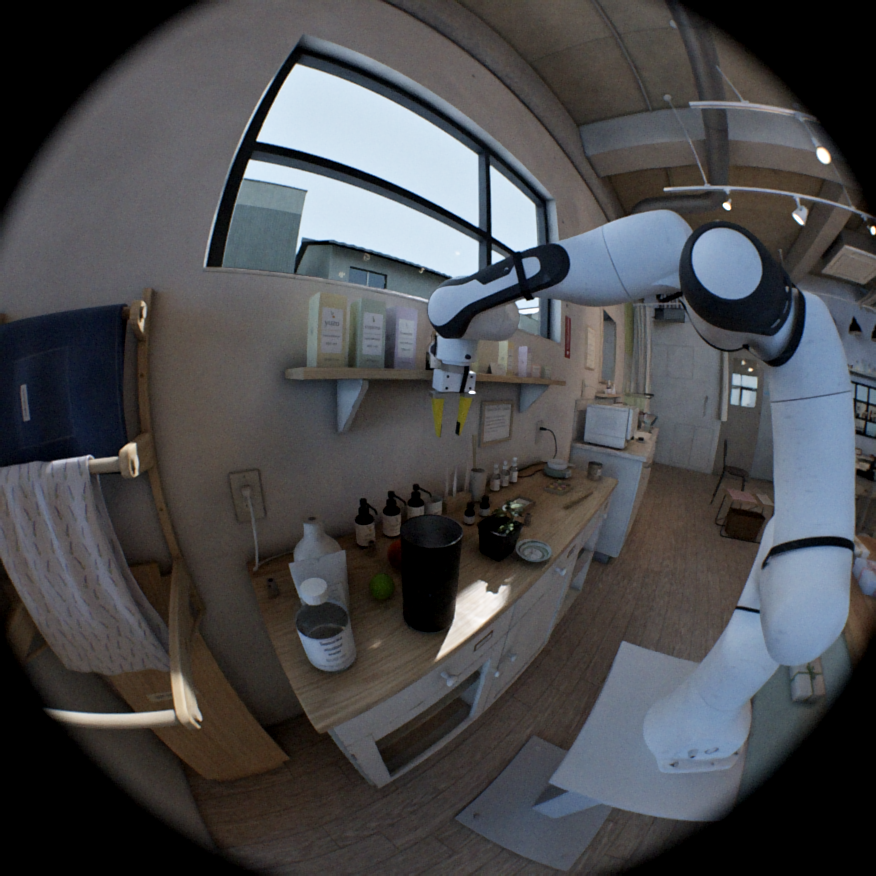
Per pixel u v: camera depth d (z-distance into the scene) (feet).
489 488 3.615
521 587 1.742
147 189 0.755
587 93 3.372
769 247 5.458
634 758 0.456
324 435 2.134
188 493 1.420
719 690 0.375
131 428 1.098
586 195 5.831
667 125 2.931
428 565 1.246
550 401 4.884
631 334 10.650
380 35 1.214
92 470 0.639
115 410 0.848
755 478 9.333
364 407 2.354
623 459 5.145
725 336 0.573
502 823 0.764
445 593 1.305
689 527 6.371
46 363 0.446
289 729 1.785
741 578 3.515
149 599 1.051
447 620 1.363
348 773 1.383
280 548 1.948
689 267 0.512
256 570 1.559
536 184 4.017
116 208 0.634
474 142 2.975
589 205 5.996
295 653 1.064
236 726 1.143
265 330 1.684
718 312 0.485
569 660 3.097
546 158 4.080
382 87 1.829
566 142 4.325
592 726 0.740
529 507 3.018
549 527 2.579
